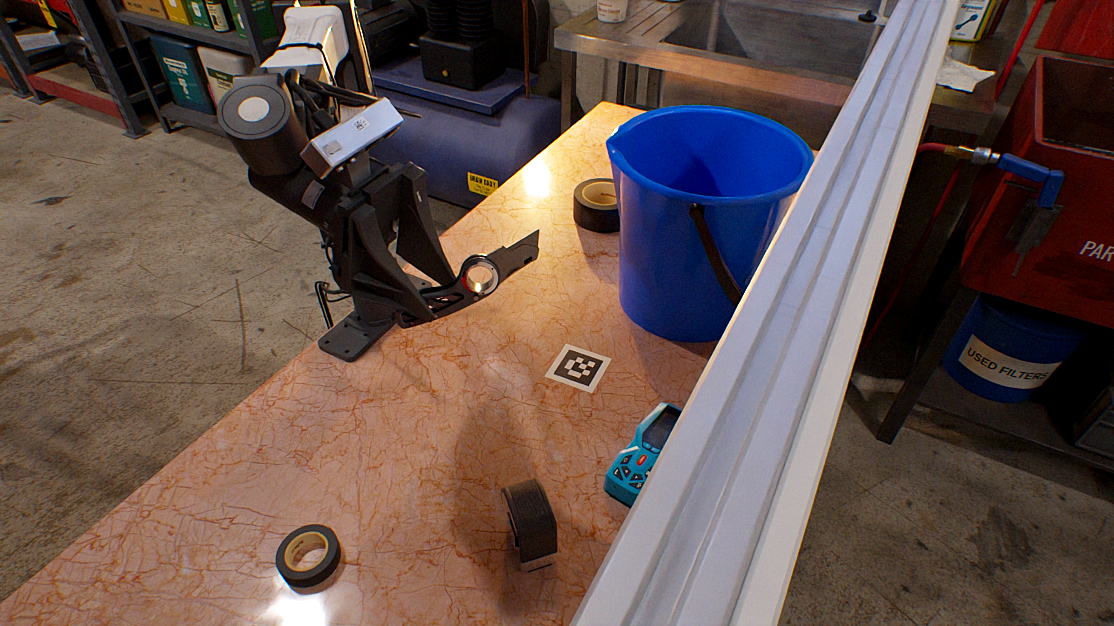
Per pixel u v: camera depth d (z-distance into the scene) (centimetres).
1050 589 147.6
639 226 87.2
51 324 212.6
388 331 98.4
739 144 96.9
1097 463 152.4
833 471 171.1
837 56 174.6
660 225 84.0
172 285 227.9
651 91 218.7
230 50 272.0
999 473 170.8
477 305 103.0
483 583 69.2
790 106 149.6
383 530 73.8
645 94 220.4
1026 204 124.1
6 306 219.2
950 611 143.8
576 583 69.2
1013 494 166.1
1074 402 163.7
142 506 76.0
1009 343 154.2
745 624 9.0
